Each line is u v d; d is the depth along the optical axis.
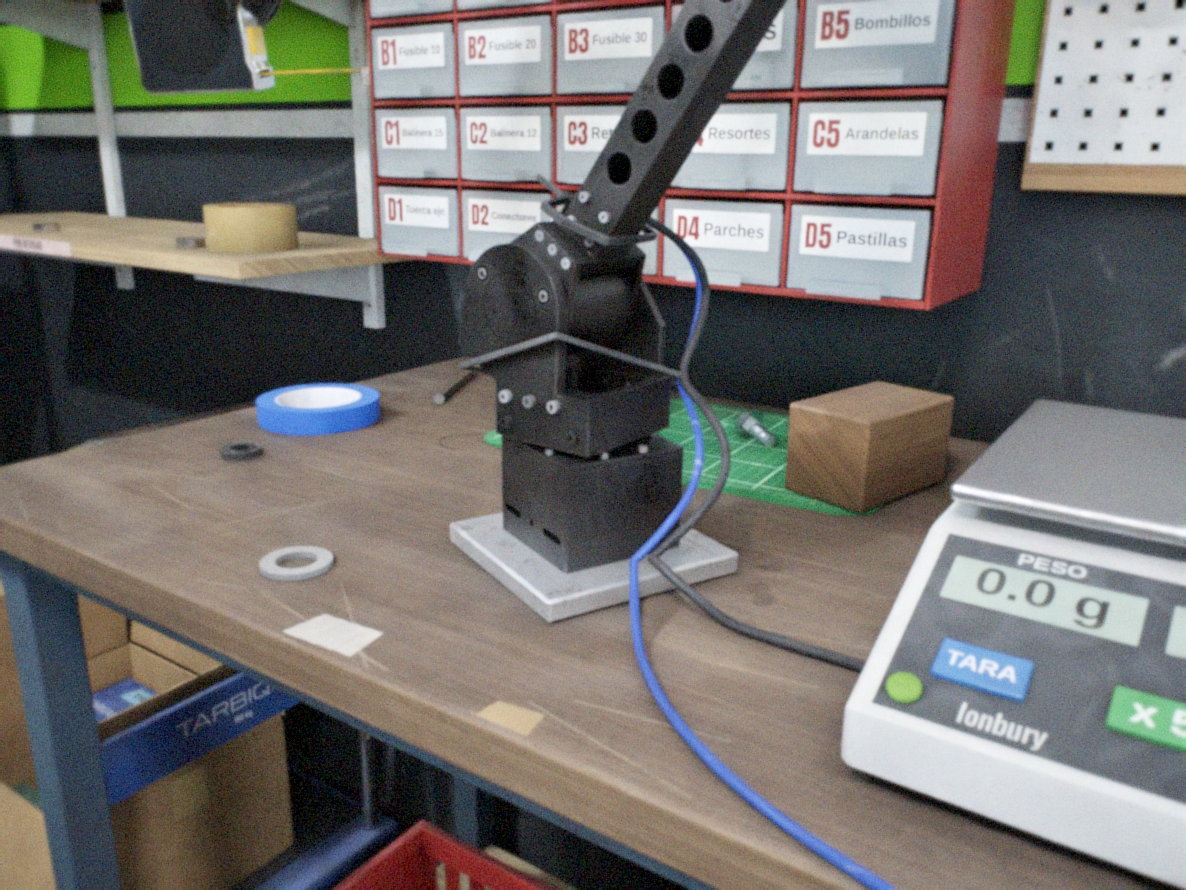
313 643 0.508
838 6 0.720
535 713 0.448
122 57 1.500
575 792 0.414
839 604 0.562
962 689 0.387
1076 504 0.438
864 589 0.582
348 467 0.790
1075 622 0.401
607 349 0.560
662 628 0.530
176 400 1.632
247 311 1.467
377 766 1.545
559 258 0.540
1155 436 0.548
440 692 0.464
